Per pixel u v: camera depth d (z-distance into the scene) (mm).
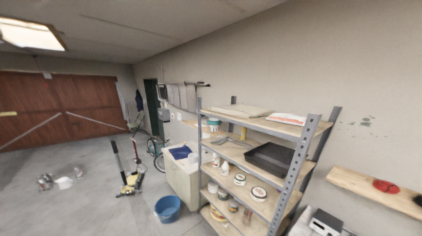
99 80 3463
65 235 1391
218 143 1112
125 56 2704
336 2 674
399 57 578
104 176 2275
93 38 1637
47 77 2905
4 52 2533
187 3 875
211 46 1379
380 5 582
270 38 943
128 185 1833
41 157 2782
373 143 695
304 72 843
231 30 1160
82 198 1836
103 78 3473
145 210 1688
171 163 1721
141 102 3972
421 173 607
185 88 1960
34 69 2806
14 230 1423
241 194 989
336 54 718
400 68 583
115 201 1804
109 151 3100
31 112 2938
